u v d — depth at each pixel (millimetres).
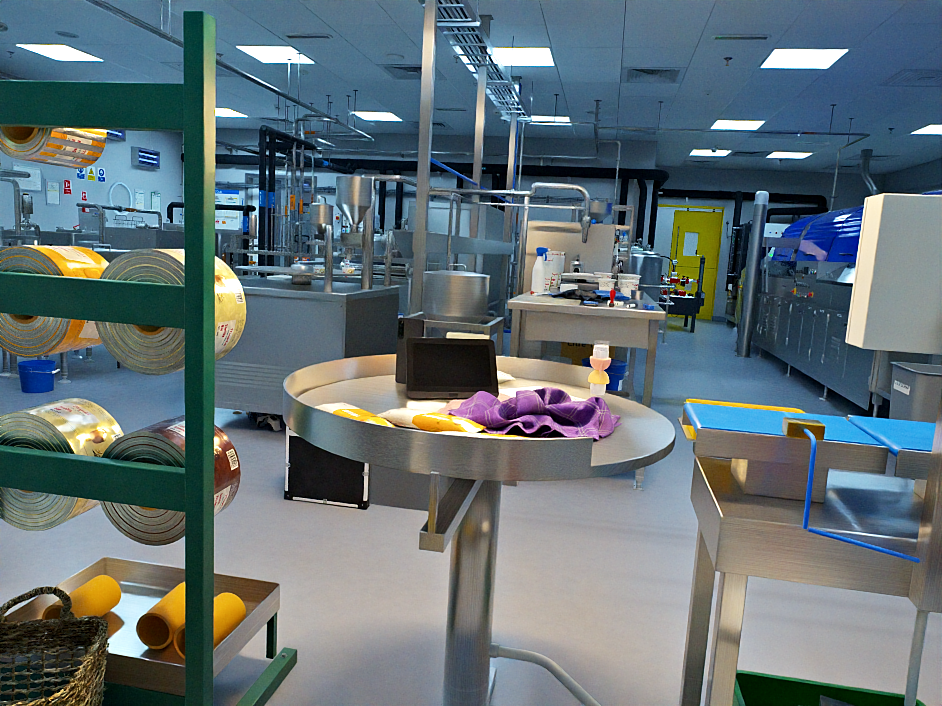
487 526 1408
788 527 1137
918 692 1866
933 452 1071
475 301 3490
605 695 1773
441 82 7406
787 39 5353
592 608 2205
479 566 1415
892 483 1390
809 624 2187
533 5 4936
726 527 1156
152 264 1336
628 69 6481
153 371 1367
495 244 6305
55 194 9115
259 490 3056
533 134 10336
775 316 7647
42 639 1413
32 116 1283
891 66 5898
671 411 5142
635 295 4011
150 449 1382
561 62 6360
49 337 1407
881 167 11596
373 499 1424
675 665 1922
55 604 1582
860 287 1106
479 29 4430
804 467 1244
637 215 10451
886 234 1051
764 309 8201
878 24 4918
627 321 3313
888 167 11552
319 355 3738
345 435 1085
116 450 1398
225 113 10099
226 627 1593
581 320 3354
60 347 1421
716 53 5814
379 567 2398
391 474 1409
